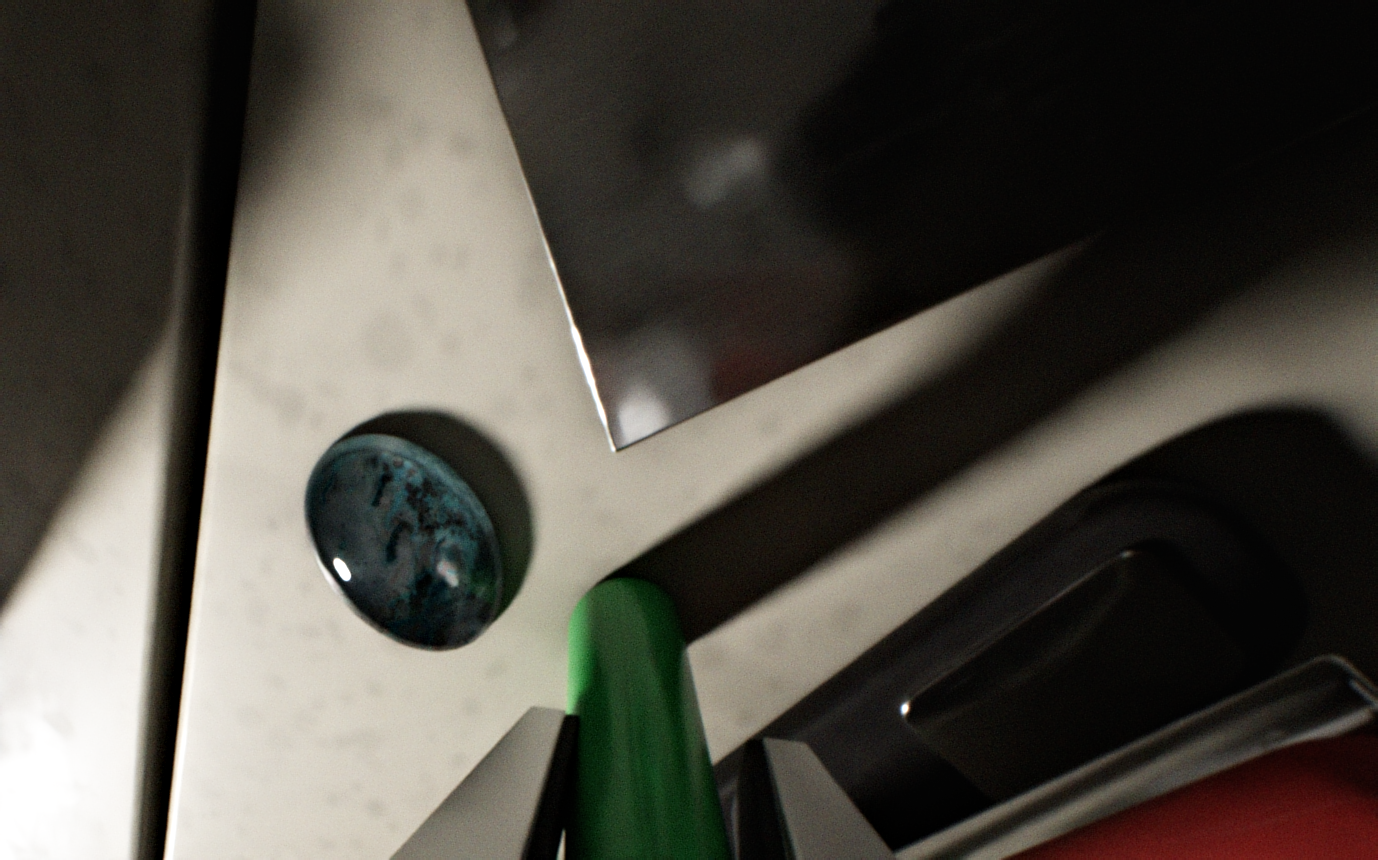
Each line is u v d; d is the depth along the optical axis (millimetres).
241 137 118
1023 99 81
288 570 138
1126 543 99
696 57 85
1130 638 104
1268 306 90
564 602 129
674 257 95
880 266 91
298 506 131
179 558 150
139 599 149
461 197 102
